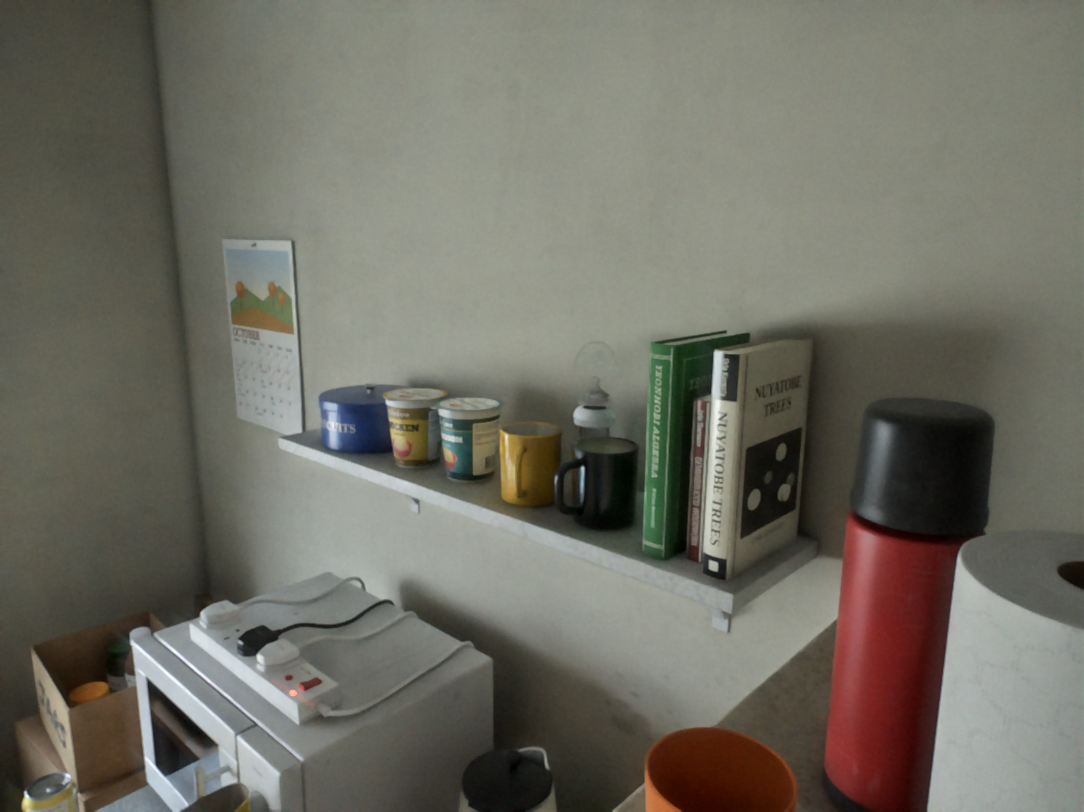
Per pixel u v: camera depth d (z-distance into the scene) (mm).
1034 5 690
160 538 2049
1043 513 745
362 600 1372
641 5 953
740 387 744
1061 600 291
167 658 1187
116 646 1773
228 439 1932
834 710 501
